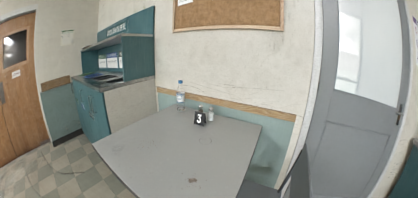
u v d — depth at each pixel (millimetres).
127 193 1114
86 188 1008
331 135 689
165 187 445
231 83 974
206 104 1108
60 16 1182
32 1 627
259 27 764
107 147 605
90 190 1006
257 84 885
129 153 592
